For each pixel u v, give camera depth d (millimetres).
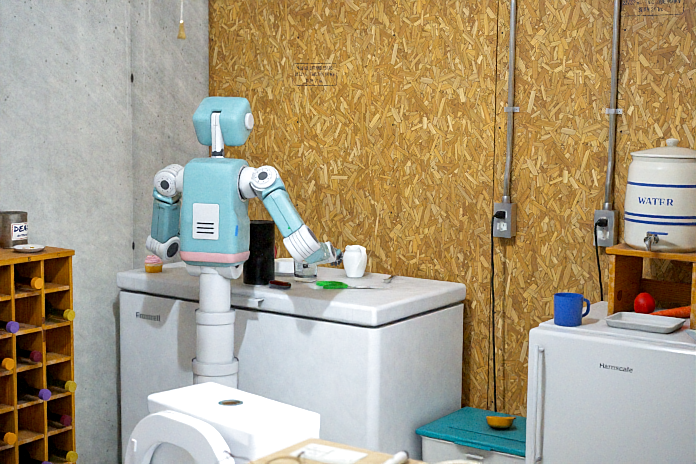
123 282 3814
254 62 4195
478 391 3785
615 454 2938
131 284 3793
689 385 2809
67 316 3408
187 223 3253
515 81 3603
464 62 3700
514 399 3711
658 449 2870
